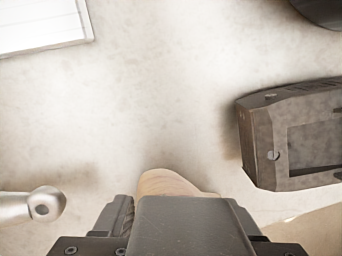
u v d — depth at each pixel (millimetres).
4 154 171
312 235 1279
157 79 163
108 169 179
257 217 197
